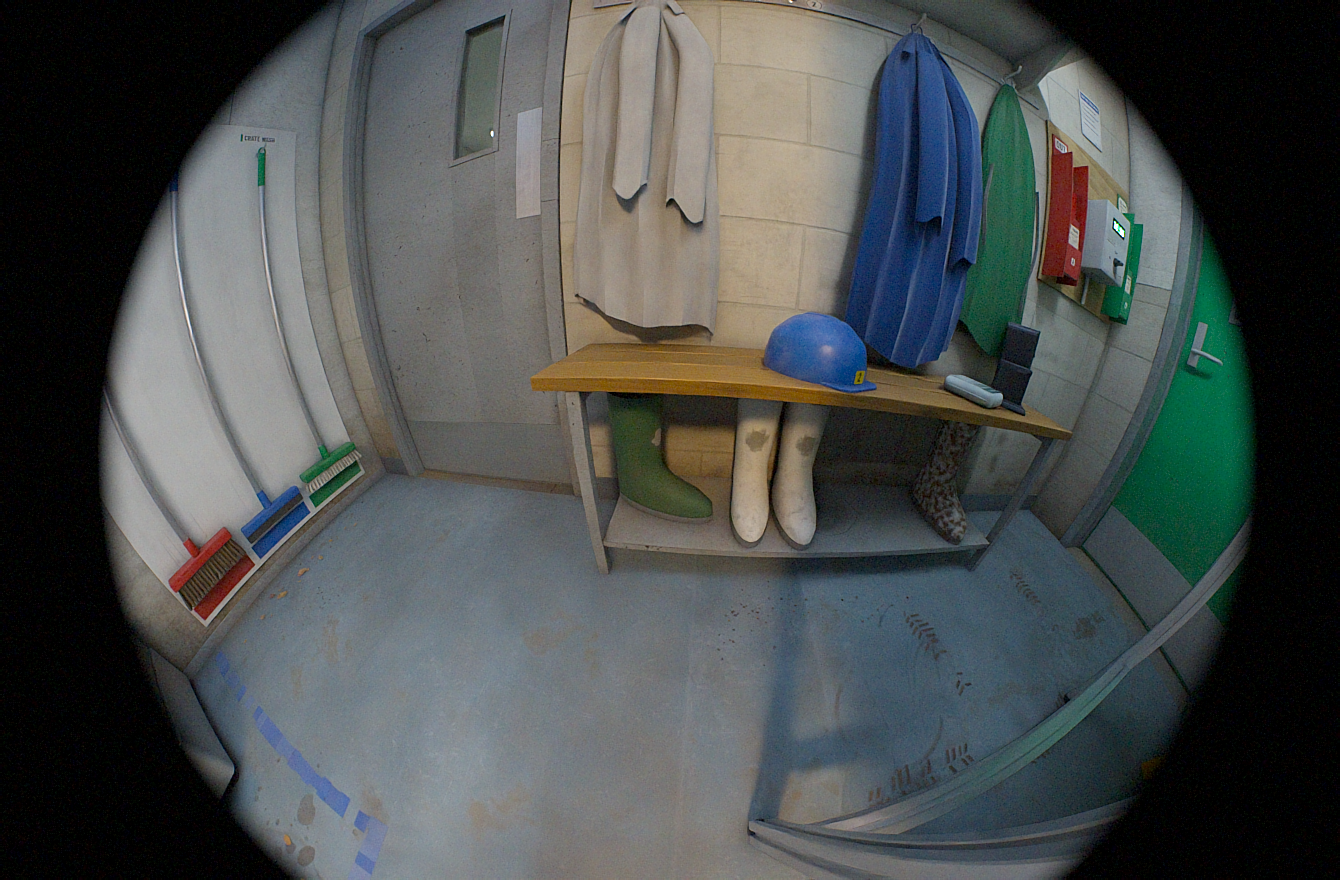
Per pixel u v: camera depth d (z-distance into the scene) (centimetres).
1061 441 77.7
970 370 72.2
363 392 93.4
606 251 59.2
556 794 32.8
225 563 31.5
